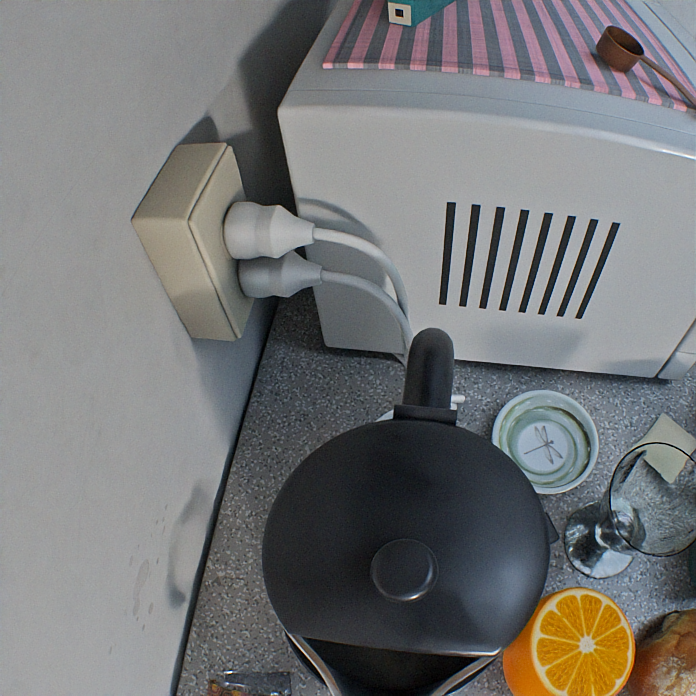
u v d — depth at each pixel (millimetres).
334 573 189
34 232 200
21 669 183
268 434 469
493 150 284
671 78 265
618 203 292
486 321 422
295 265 340
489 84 288
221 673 351
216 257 308
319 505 206
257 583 394
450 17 348
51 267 215
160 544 343
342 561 191
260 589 391
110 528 278
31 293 204
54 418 227
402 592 166
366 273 400
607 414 446
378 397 480
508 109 270
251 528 422
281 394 491
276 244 309
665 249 312
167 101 292
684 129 258
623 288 355
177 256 296
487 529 193
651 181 271
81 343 246
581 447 419
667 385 453
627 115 266
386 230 358
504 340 439
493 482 205
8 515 191
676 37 357
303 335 526
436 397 247
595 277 352
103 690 254
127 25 230
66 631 226
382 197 333
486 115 268
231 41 363
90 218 240
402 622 177
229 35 357
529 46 313
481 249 355
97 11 202
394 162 307
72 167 218
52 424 225
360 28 342
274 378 501
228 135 393
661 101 271
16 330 196
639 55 281
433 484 206
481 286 388
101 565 267
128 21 230
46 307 215
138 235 285
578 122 261
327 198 342
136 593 307
